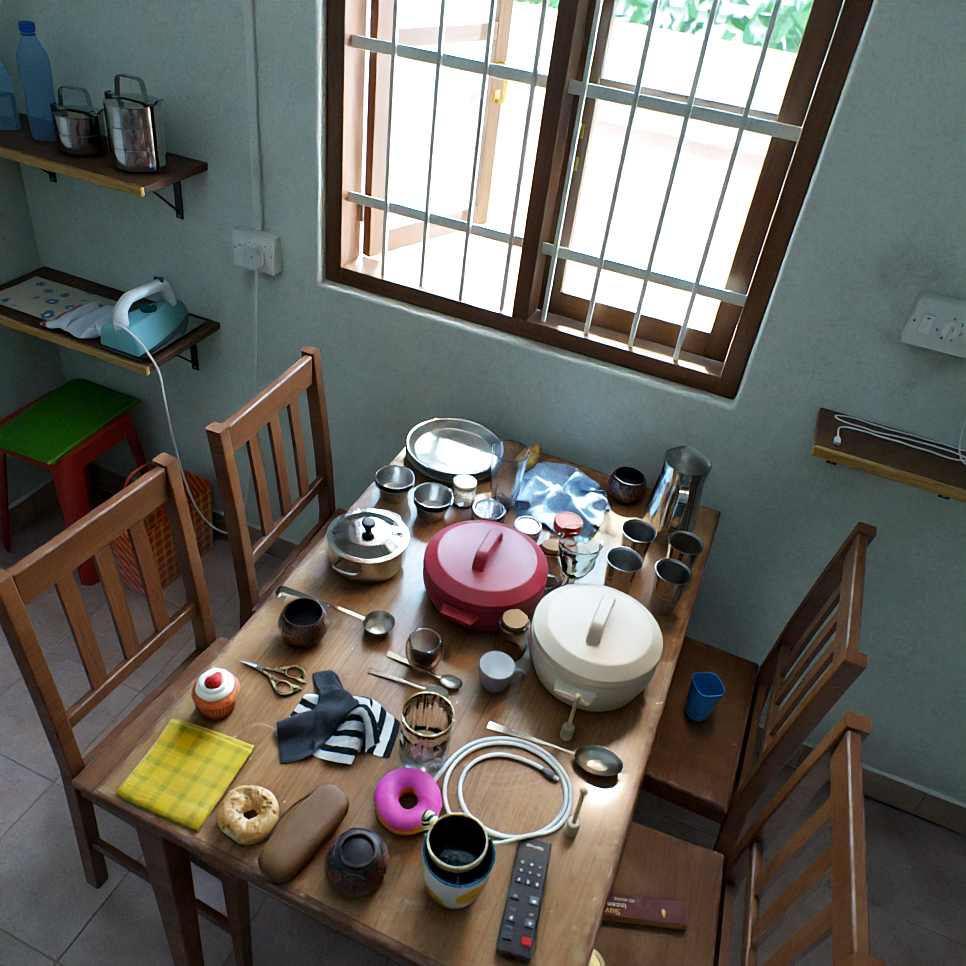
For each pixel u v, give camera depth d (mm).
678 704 1873
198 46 1900
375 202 1997
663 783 1714
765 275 1698
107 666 2337
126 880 1882
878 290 1600
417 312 2046
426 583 1579
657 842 1603
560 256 1883
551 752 1382
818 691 1442
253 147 1967
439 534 1641
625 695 1414
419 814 1227
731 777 1736
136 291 2078
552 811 1297
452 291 2053
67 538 1424
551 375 1983
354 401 2269
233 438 1757
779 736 1544
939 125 1426
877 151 1482
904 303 1594
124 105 1854
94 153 1992
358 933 1129
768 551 1999
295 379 1942
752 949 1337
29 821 1965
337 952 1810
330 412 2325
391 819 1220
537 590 1554
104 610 2496
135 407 2643
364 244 2145
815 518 1905
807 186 1583
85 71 2057
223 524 2766
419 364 2119
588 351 1947
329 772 1309
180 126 2031
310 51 1801
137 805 1230
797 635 1861
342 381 2249
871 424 1725
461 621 1508
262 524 1958
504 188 5980
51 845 1926
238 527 1834
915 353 1633
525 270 1903
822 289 1639
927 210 1498
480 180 2328
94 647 1557
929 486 1586
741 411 1840
